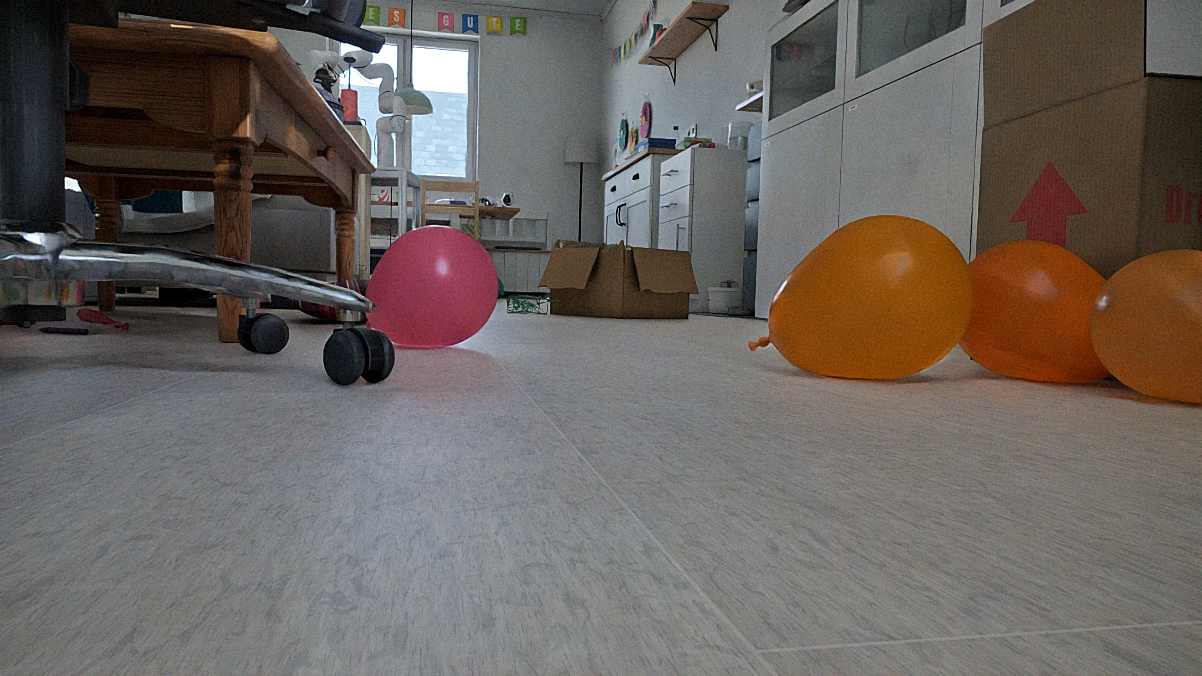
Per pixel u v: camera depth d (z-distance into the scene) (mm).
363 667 193
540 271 7512
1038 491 394
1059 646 216
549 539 296
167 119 1156
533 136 7837
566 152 7640
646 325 2276
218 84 1155
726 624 224
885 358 871
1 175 720
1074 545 307
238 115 1162
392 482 375
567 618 225
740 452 471
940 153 1891
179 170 1876
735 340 1644
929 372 1034
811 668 199
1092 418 654
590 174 7970
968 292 866
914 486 397
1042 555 294
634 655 203
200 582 244
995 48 1208
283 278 737
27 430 476
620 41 7155
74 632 207
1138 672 202
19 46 708
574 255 2922
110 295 2186
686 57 5263
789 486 390
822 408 668
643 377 873
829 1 2439
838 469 432
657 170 4482
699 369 985
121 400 603
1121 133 972
